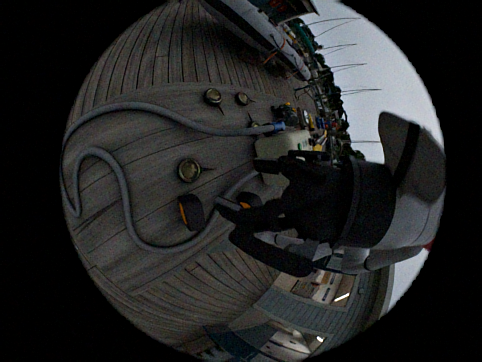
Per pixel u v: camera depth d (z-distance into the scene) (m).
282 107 0.450
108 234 0.062
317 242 0.054
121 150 0.108
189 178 0.216
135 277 0.074
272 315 0.988
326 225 0.055
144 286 0.079
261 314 1.754
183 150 0.218
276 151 0.314
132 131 0.123
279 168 0.142
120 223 0.097
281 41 0.647
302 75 1.510
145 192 0.154
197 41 0.530
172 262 0.172
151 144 0.161
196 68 0.663
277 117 0.511
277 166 0.142
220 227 0.291
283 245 0.369
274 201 0.079
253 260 1.324
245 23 0.339
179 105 0.195
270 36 0.548
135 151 0.135
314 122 1.054
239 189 0.343
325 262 1.659
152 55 0.276
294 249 0.050
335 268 1.621
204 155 0.258
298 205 0.069
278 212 0.072
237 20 0.289
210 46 0.673
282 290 1.628
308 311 0.836
